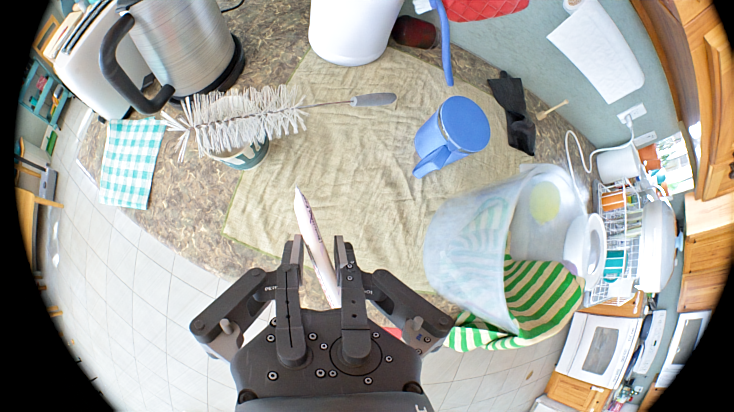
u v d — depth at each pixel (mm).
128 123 223
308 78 353
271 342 64
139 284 643
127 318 490
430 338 83
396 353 70
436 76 433
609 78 272
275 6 386
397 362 65
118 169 199
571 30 242
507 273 304
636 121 399
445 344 252
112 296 486
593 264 372
